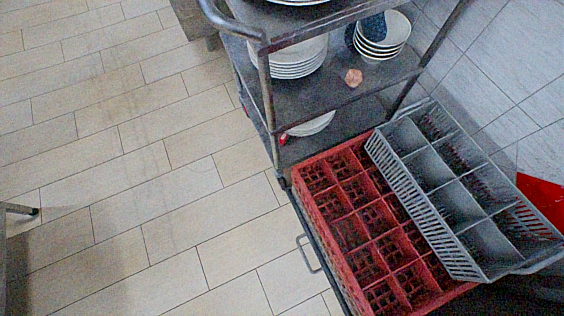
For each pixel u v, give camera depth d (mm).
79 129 1429
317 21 473
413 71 824
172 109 1455
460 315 893
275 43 475
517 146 730
